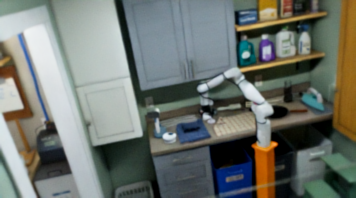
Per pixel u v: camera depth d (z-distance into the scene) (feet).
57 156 8.292
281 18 8.265
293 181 9.701
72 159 7.207
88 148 7.412
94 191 7.649
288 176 9.197
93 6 6.864
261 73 9.500
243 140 10.038
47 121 8.550
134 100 7.817
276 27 9.008
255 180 9.451
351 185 7.804
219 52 7.969
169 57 7.797
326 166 8.758
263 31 8.989
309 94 9.016
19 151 9.153
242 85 7.598
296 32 9.173
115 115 7.916
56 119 6.765
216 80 8.019
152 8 7.270
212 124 8.755
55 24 6.849
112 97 7.715
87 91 7.522
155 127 9.121
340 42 7.336
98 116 7.848
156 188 10.477
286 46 8.670
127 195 10.366
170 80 8.012
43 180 7.708
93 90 7.538
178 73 8.002
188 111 9.517
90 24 6.999
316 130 9.735
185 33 7.604
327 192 8.517
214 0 7.440
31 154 8.737
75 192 8.000
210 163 8.320
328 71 8.801
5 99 8.290
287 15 8.295
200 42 7.782
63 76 6.449
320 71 9.193
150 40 7.552
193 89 9.325
